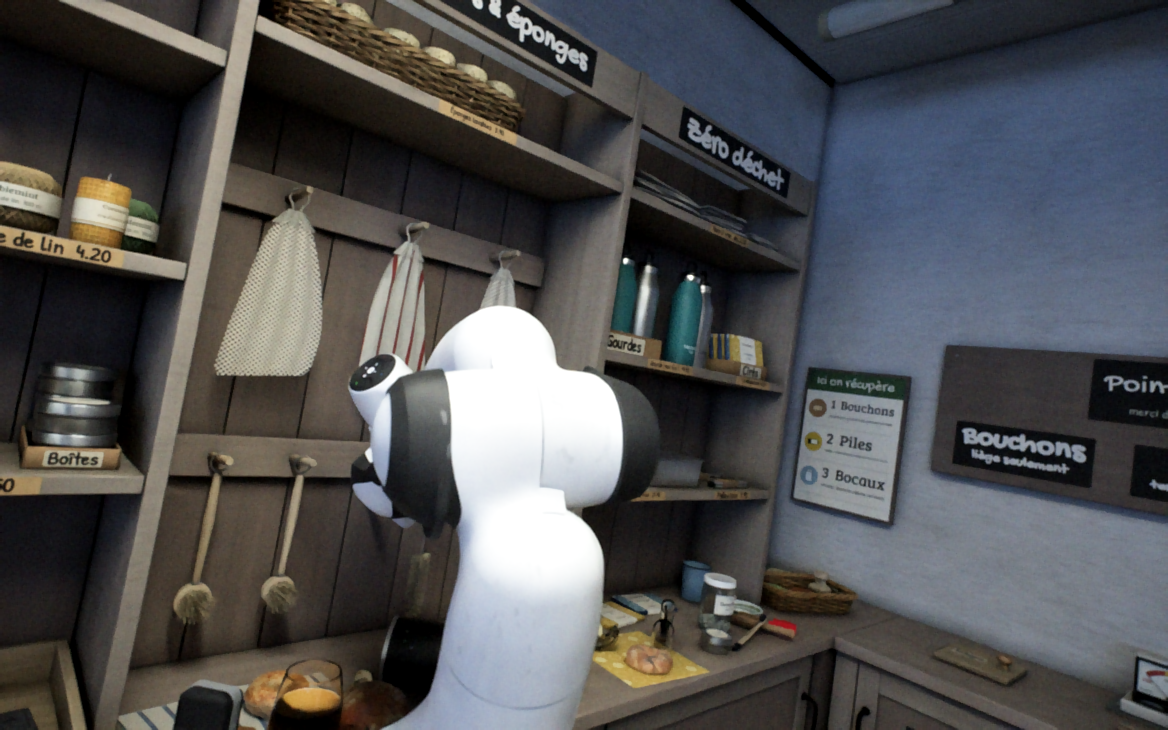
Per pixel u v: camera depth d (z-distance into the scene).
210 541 1.044
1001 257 1.859
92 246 0.746
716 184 1.856
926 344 1.964
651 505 1.752
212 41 0.904
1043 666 1.656
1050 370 1.701
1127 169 1.691
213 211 0.821
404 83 0.983
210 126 0.839
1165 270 1.608
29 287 0.882
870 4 1.605
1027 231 1.824
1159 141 1.656
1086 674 1.598
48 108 0.885
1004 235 1.862
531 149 1.147
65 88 0.895
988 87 1.955
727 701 1.369
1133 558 1.569
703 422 1.883
